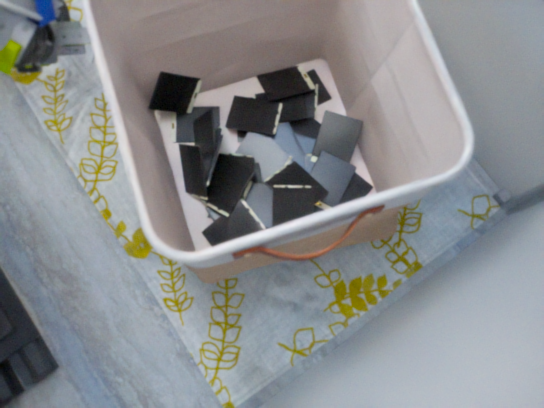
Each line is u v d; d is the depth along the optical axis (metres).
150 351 0.743
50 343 0.743
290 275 0.771
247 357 0.743
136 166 0.483
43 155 0.806
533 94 0.622
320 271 0.773
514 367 0.277
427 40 0.499
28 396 0.726
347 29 0.702
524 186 0.749
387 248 0.783
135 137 0.539
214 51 0.726
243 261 0.627
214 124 0.731
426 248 0.784
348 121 0.759
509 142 0.718
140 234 0.780
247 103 0.795
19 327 0.702
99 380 0.733
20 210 0.786
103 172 0.801
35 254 0.771
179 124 0.807
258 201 0.743
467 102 0.748
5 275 0.722
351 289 0.768
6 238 0.776
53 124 0.810
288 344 0.748
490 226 0.795
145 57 0.680
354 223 0.497
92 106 0.814
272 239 0.481
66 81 0.834
